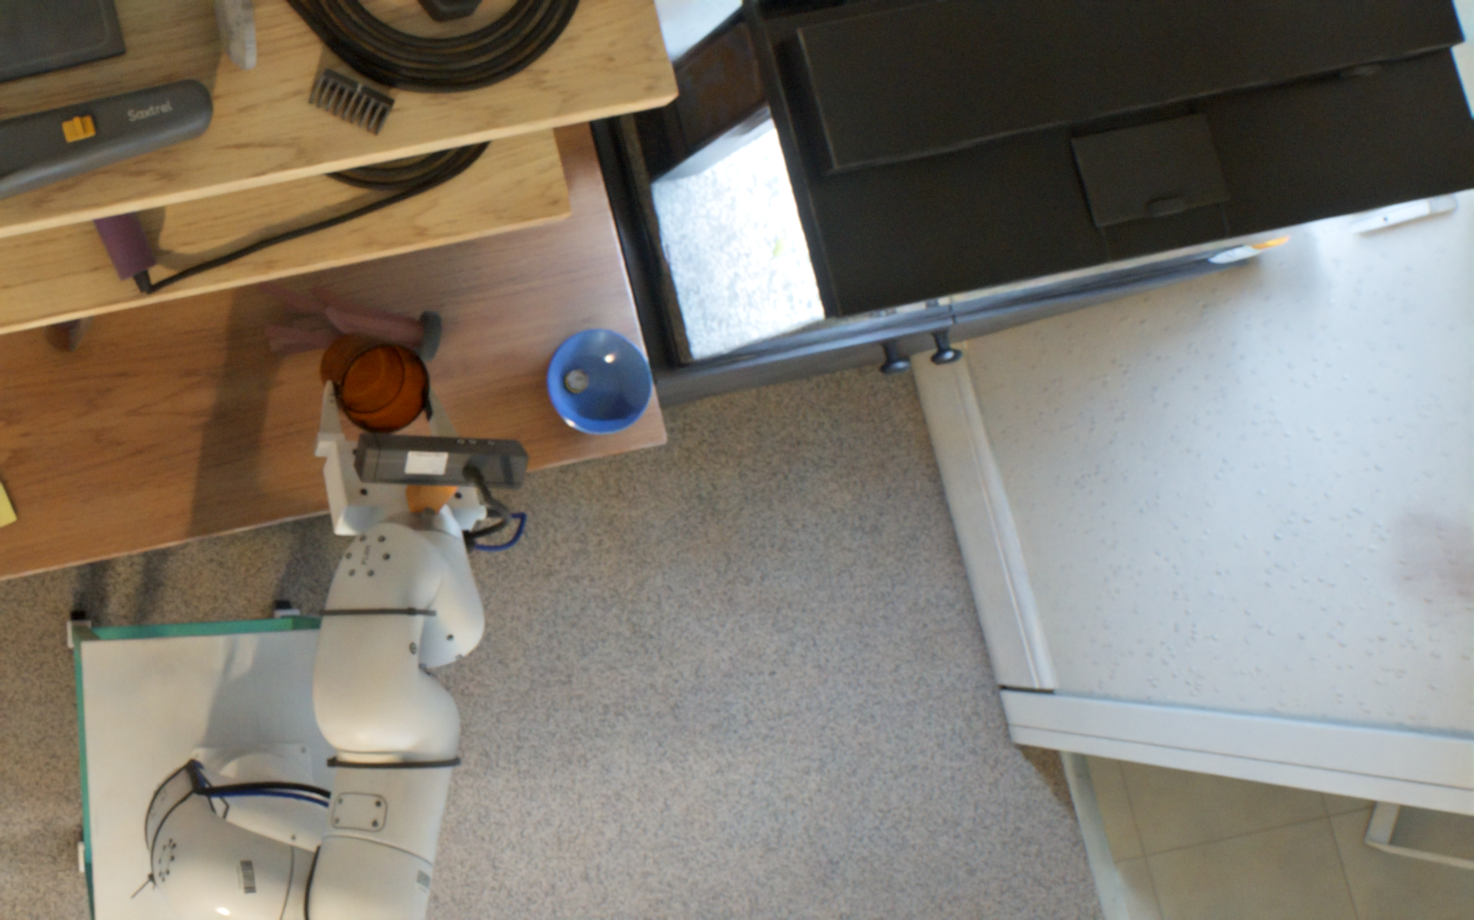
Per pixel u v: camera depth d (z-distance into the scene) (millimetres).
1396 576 1557
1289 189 1240
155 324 1483
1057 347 1988
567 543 2260
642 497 2268
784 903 2202
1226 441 1741
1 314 1078
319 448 1162
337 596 1020
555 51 879
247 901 1016
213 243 1084
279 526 2261
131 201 867
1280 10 1230
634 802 2217
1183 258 1447
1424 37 1228
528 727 2229
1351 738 1634
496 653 2241
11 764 2219
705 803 2217
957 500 2245
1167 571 1873
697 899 2202
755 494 2270
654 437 1473
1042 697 2139
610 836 2211
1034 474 2083
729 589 2253
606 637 2244
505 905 2199
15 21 875
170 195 868
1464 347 1436
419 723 973
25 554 1457
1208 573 1807
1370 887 2208
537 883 2203
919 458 2277
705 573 2256
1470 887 2209
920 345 1923
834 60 1223
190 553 2256
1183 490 1820
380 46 873
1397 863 2212
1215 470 1766
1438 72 1252
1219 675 1822
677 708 2233
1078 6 1230
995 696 2237
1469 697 1502
